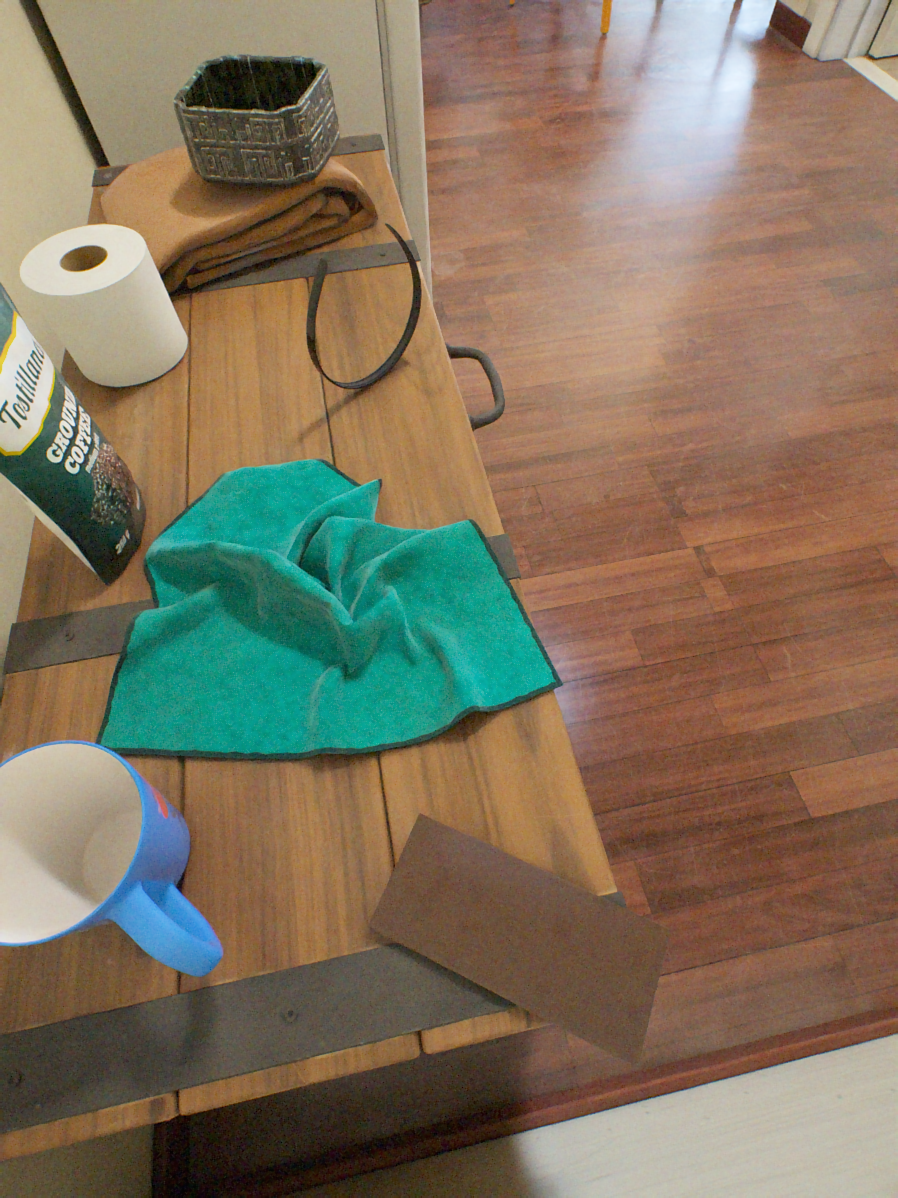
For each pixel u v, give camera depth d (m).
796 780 0.846
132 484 0.486
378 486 0.511
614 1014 0.330
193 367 0.623
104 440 0.460
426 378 0.606
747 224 1.545
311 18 0.884
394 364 0.607
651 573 1.024
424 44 2.177
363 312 0.662
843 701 0.902
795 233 1.519
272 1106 0.681
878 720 0.886
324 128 0.669
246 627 0.463
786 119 1.822
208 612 0.465
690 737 0.881
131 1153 0.580
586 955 0.345
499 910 0.357
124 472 0.476
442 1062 0.697
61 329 0.560
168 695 0.436
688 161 1.712
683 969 0.737
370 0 0.881
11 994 0.350
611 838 0.814
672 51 2.091
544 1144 0.565
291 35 0.896
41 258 0.553
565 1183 0.466
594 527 1.076
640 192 1.635
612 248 1.507
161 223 0.668
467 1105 0.677
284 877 0.378
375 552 0.487
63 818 0.353
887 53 2.001
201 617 0.462
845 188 1.619
